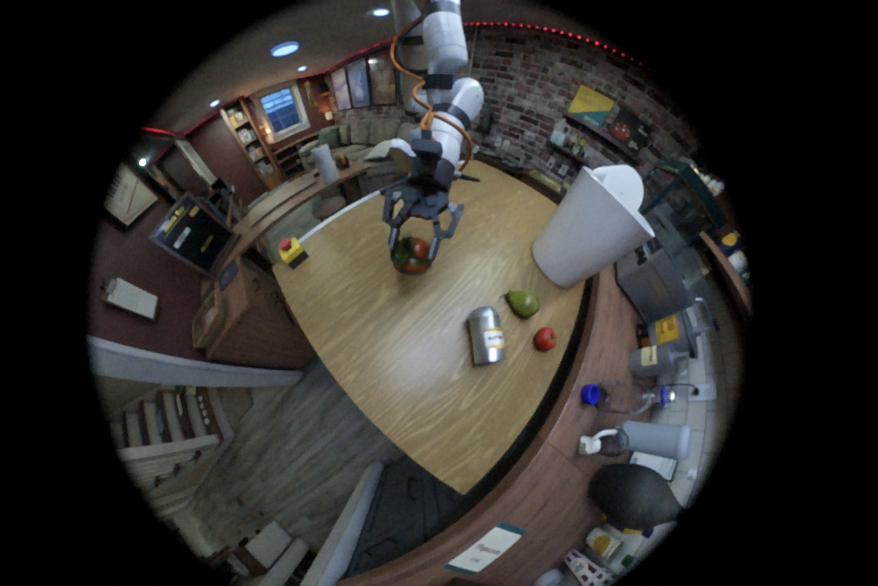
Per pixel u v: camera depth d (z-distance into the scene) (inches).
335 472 31.82
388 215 9.34
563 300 15.13
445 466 9.53
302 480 28.95
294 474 29.36
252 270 26.16
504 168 42.40
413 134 14.20
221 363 16.82
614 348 11.70
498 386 11.96
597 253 9.26
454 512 9.08
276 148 65.62
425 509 11.53
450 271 15.85
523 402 11.36
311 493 27.39
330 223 18.68
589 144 20.63
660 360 6.37
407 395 11.71
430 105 6.10
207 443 17.93
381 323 13.78
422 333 13.54
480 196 21.74
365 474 28.95
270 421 35.44
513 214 20.44
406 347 13.09
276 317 25.40
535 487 7.27
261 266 42.02
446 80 4.07
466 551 4.85
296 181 30.86
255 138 43.63
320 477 30.44
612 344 11.89
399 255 11.09
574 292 15.65
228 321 16.29
